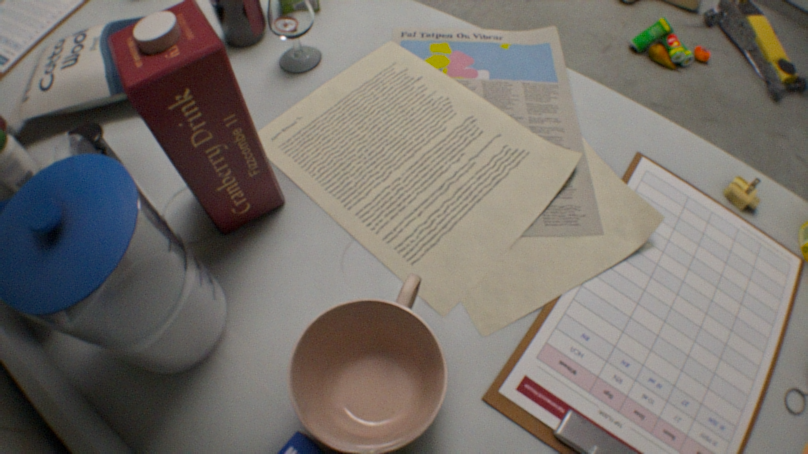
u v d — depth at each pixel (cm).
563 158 47.4
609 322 39.9
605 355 38.4
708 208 45.7
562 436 34.6
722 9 194.5
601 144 49.9
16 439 26.5
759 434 34.9
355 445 29.4
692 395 36.5
